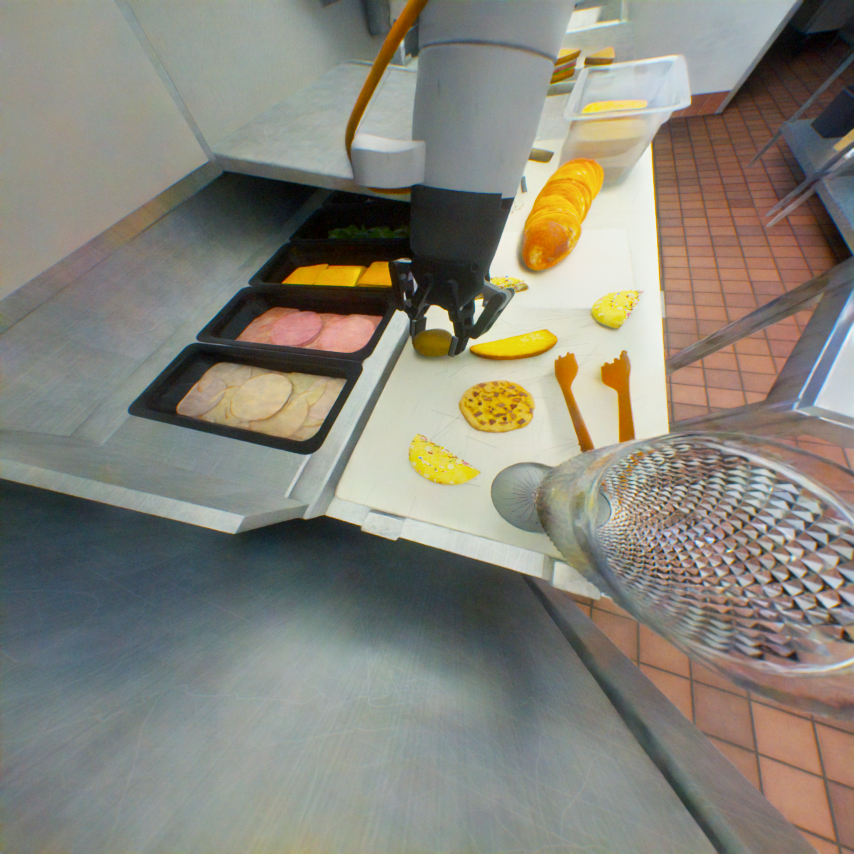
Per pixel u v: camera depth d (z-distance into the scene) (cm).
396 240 41.1
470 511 22.1
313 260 47.3
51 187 22.6
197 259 38.3
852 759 63.6
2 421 26.3
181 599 15.2
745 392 109.6
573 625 23.1
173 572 17.6
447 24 9.4
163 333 37.0
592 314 29.8
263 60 43.0
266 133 36.9
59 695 9.0
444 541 22.9
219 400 34.8
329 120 39.5
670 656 76.2
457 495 22.9
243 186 41.4
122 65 23.6
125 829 6.5
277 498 22.4
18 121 19.9
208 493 19.1
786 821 10.3
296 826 7.2
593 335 29.0
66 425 30.6
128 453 28.2
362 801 8.0
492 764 9.9
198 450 27.5
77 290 28.5
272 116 39.2
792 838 9.7
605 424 24.0
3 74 18.7
